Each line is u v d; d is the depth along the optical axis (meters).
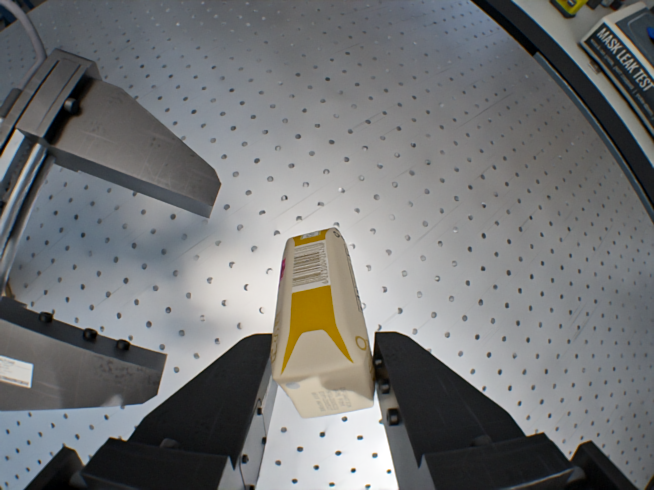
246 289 0.258
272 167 0.272
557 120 0.325
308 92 0.294
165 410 0.072
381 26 0.330
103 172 0.094
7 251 0.076
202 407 0.075
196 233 0.253
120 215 0.250
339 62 0.307
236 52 0.302
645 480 0.222
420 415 0.072
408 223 0.270
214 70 0.294
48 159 0.086
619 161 0.396
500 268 0.269
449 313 0.255
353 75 0.304
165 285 0.241
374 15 0.334
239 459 0.059
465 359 0.247
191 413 0.072
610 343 0.261
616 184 0.315
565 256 0.279
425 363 0.097
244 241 0.255
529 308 0.267
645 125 0.361
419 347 0.108
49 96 0.071
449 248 0.268
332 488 0.213
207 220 0.262
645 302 0.278
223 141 0.274
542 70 0.347
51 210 0.244
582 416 0.240
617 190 0.312
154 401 0.218
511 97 0.323
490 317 0.257
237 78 0.293
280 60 0.302
